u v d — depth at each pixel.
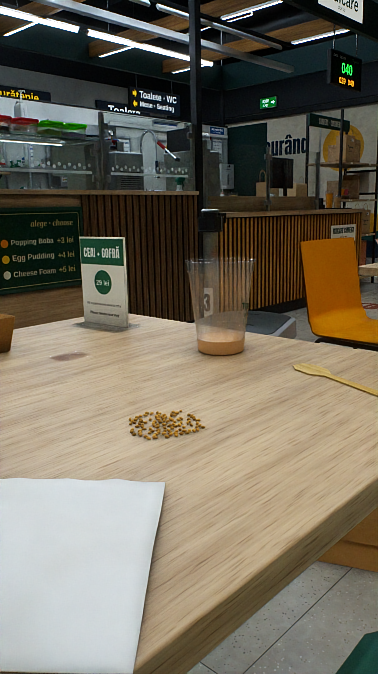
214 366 0.712
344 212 5.717
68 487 0.388
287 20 8.536
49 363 0.744
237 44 6.396
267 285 4.926
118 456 0.458
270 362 0.725
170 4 4.750
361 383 0.631
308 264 2.229
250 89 10.165
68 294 3.430
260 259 4.803
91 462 0.448
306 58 7.124
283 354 0.763
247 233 4.627
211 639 0.285
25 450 0.473
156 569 0.313
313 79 9.328
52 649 0.256
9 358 0.774
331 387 0.620
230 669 1.187
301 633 1.283
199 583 0.300
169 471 0.429
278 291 5.061
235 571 0.309
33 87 9.474
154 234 3.858
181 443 0.480
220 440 0.485
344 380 0.636
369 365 0.702
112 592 0.288
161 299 4.001
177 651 0.266
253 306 4.832
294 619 1.327
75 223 3.382
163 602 0.286
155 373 0.688
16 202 3.104
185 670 0.273
